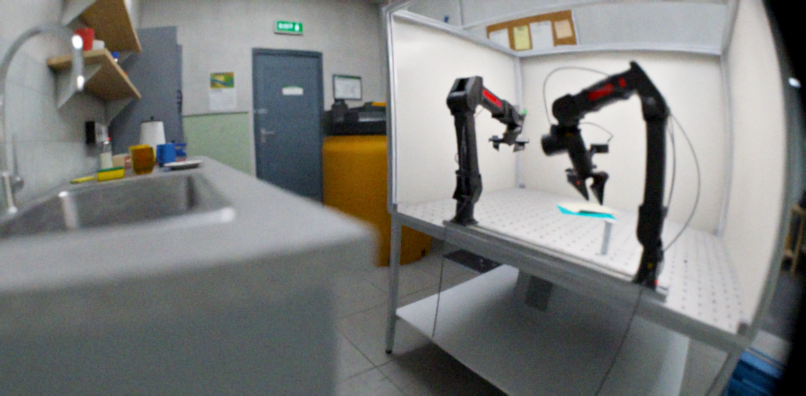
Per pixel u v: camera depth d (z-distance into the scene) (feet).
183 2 8.961
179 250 0.749
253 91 10.948
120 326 0.604
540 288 3.542
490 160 4.839
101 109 4.452
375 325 5.267
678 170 2.331
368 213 7.522
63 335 0.532
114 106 4.842
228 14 9.821
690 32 2.308
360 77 12.682
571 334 3.095
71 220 2.004
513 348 3.153
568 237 2.517
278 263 0.762
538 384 2.454
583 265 1.763
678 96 2.096
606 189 3.620
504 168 5.071
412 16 3.589
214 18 9.634
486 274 5.263
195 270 0.672
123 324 0.607
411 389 3.640
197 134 10.325
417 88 3.911
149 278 0.624
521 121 3.111
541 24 6.124
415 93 3.910
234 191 1.599
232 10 9.845
